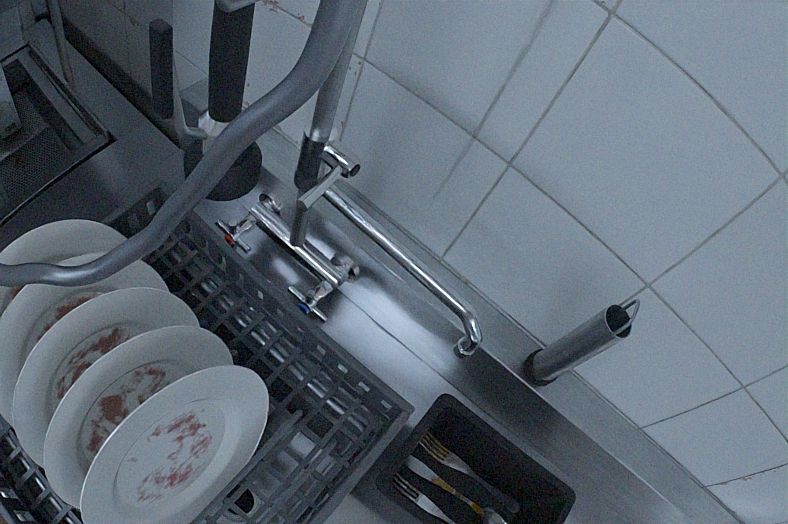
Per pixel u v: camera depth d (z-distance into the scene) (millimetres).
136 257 246
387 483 507
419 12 414
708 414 477
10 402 357
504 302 612
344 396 637
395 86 496
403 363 699
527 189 475
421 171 558
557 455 642
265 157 649
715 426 478
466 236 580
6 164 762
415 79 473
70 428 329
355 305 727
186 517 468
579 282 506
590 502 648
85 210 673
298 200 435
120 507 362
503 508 614
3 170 755
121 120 784
